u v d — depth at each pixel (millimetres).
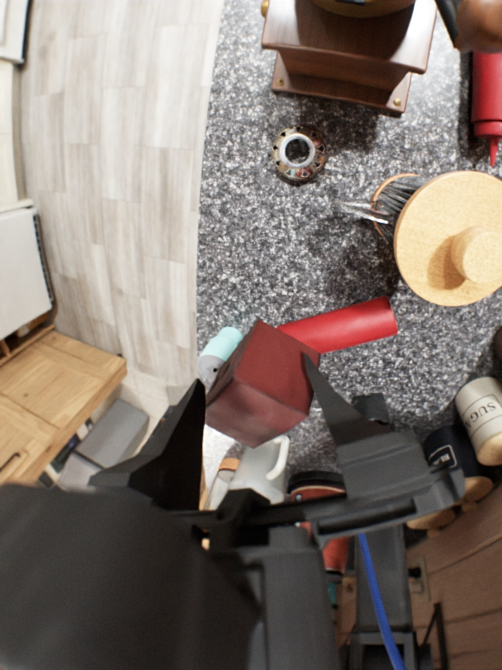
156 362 1782
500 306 342
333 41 169
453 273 166
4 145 1121
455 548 402
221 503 83
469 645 228
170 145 1184
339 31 165
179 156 1201
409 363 401
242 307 402
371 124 281
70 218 1426
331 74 241
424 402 430
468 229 136
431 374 404
